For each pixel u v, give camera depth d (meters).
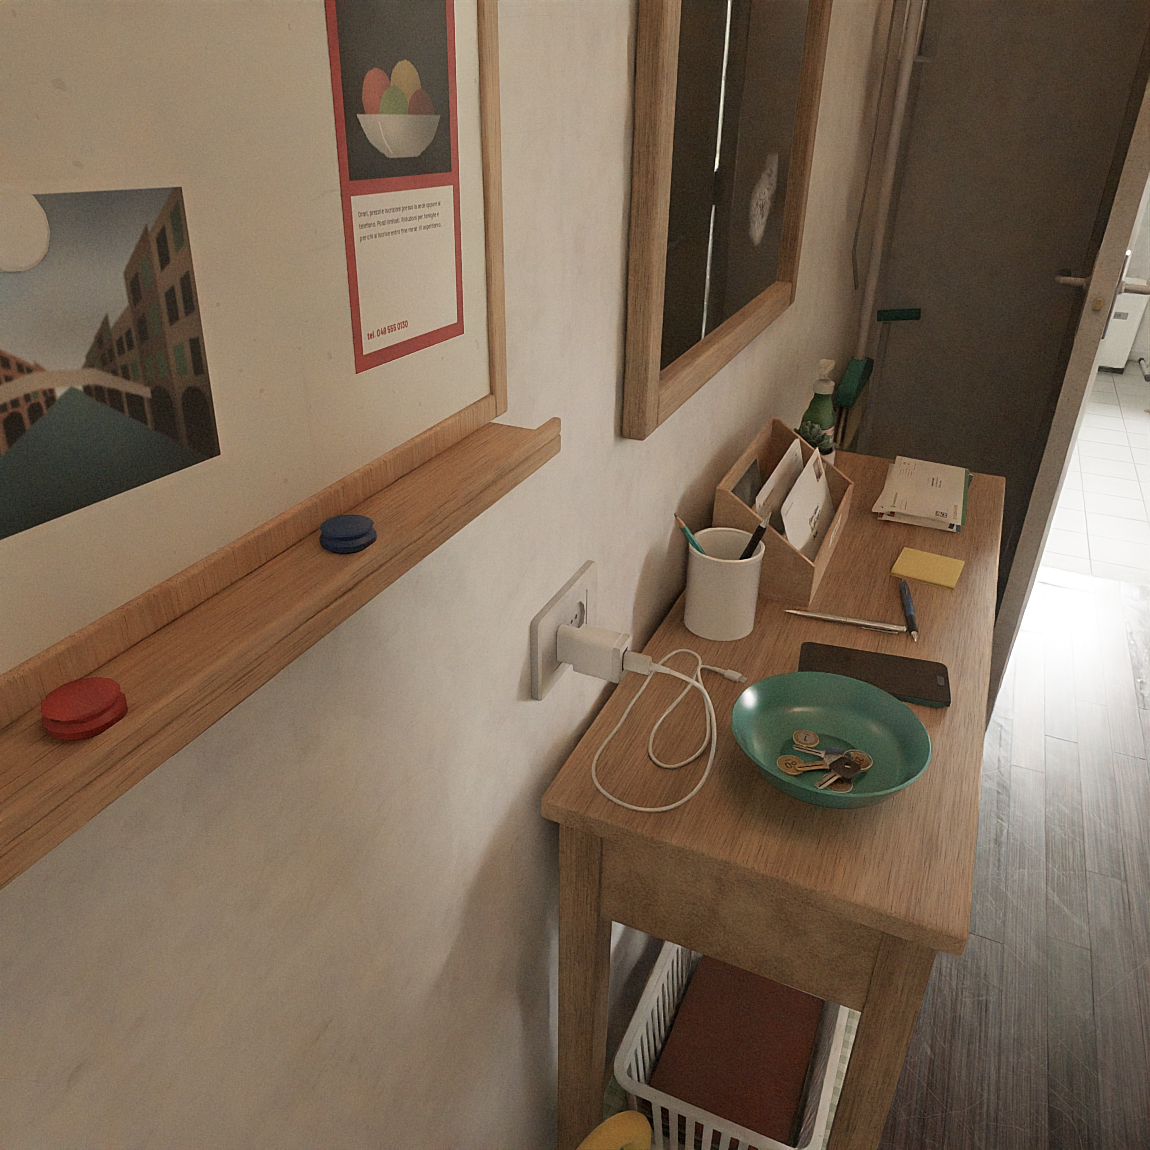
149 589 0.338
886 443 2.775
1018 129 2.294
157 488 0.331
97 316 0.294
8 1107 0.344
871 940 0.732
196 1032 0.438
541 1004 0.958
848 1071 0.803
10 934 0.328
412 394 0.472
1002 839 1.836
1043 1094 1.377
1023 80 2.246
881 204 1.838
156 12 0.292
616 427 0.800
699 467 1.094
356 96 0.385
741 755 0.833
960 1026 1.473
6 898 0.324
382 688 0.529
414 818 0.601
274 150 0.350
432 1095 0.732
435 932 0.670
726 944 0.802
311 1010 0.532
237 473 0.368
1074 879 1.747
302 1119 0.549
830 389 1.390
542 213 0.588
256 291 0.357
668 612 1.103
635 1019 1.103
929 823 0.761
